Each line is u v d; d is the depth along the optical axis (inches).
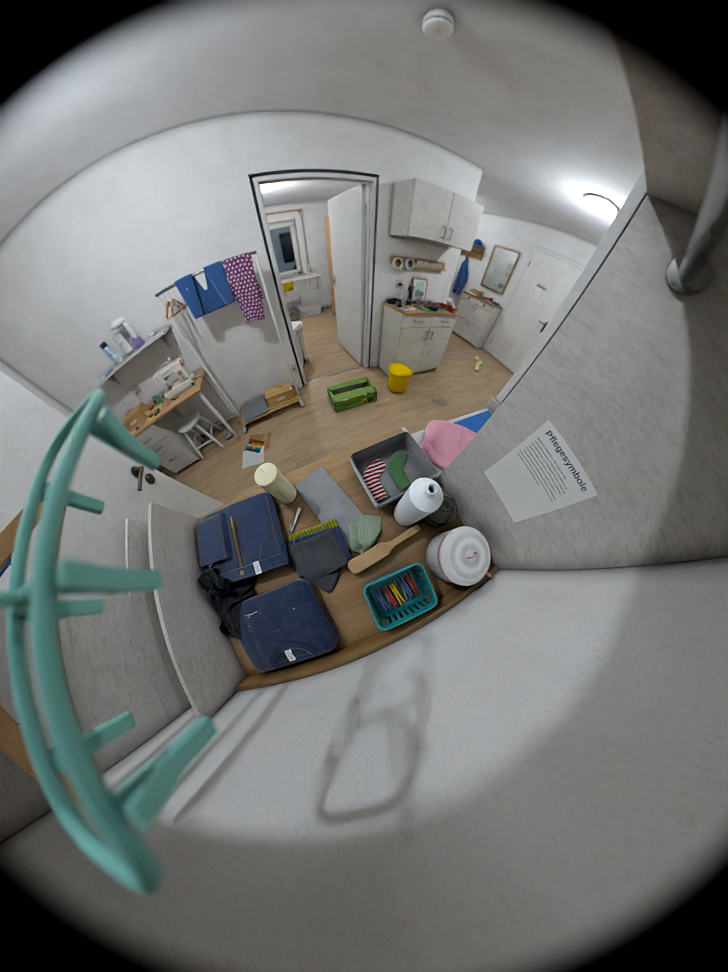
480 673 6.57
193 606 14.06
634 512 3.94
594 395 4.65
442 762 2.64
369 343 73.77
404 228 24.34
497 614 10.79
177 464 58.07
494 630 9.35
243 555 18.95
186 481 61.63
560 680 3.16
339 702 8.70
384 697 8.06
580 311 3.16
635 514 3.89
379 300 53.29
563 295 36.31
